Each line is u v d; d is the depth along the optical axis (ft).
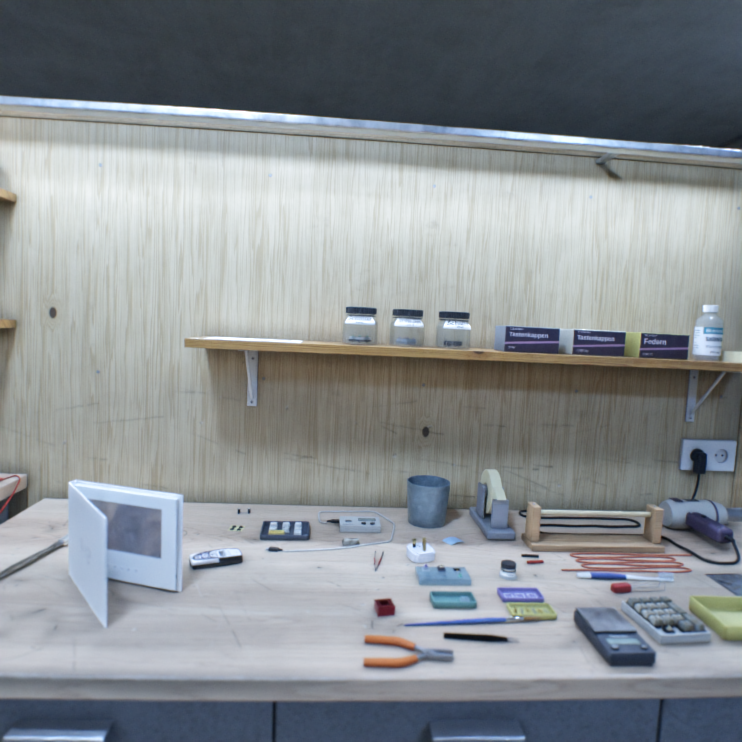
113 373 4.413
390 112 12.379
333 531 4.022
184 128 4.294
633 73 9.939
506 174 4.496
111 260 4.339
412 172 4.443
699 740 2.620
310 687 2.340
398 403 4.593
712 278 4.690
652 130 12.623
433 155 4.443
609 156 4.332
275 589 3.103
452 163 4.459
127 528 3.047
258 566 3.385
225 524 4.055
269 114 3.890
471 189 4.487
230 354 4.464
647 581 3.419
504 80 10.509
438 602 2.969
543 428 4.697
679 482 4.825
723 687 2.477
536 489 4.738
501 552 3.779
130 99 12.266
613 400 4.719
